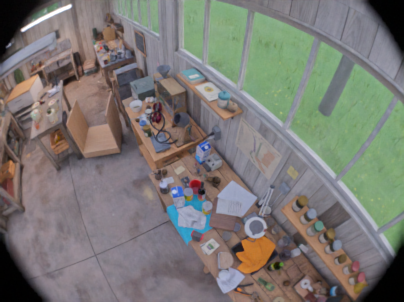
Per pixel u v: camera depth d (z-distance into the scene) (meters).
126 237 2.091
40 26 2.875
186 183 1.718
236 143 1.636
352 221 0.831
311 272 1.205
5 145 2.016
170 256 1.995
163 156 1.823
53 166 2.629
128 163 2.770
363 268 0.768
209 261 1.313
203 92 1.463
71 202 2.287
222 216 1.526
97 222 2.164
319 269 1.205
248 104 1.348
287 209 1.147
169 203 1.608
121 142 3.014
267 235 1.447
